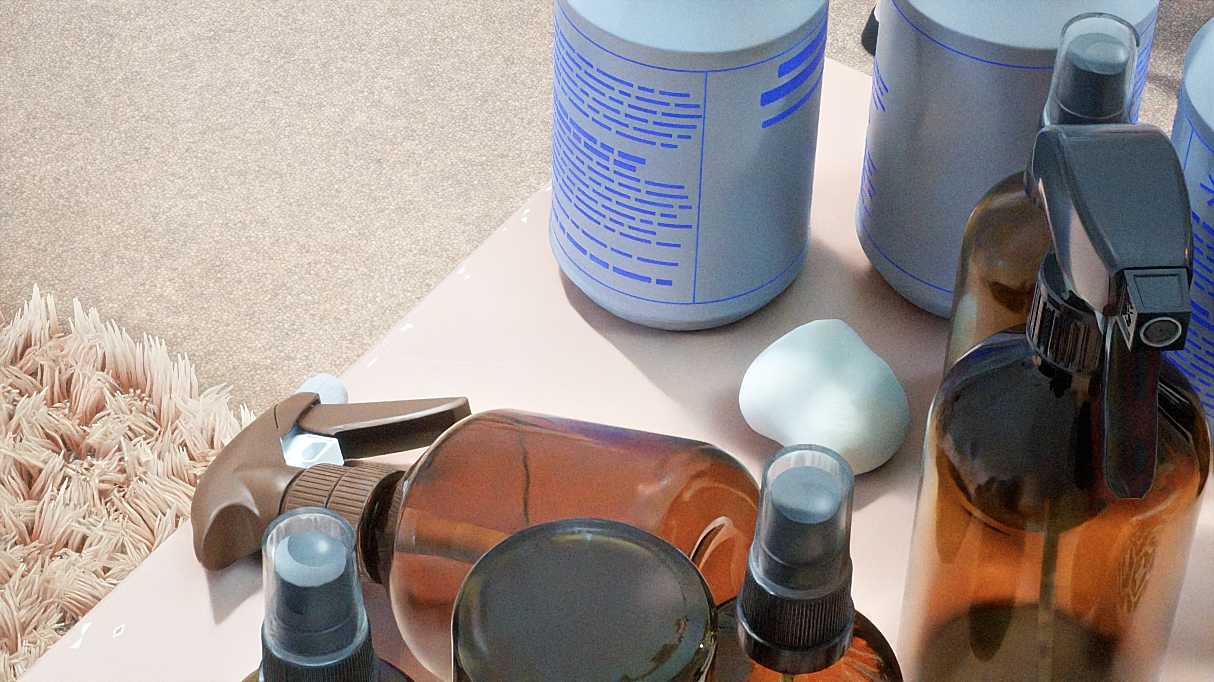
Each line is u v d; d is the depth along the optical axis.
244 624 0.860
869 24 2.029
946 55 0.877
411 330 0.947
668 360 0.940
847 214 0.991
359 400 0.925
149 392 1.796
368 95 1.997
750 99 0.877
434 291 0.961
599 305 0.952
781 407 0.889
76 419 1.730
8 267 1.871
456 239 1.898
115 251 1.884
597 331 0.949
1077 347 0.729
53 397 1.770
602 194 0.910
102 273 1.869
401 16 2.058
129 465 1.707
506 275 0.966
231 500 0.858
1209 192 0.853
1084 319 0.723
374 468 0.848
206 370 1.811
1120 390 0.699
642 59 0.865
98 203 1.915
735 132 0.884
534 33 2.048
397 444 0.894
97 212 1.909
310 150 1.956
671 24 0.857
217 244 1.890
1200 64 0.850
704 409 0.925
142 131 1.966
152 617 0.861
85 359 1.776
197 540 0.853
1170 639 0.864
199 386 1.801
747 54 0.864
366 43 2.036
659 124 0.880
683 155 0.887
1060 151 0.707
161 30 2.042
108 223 1.902
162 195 1.922
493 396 0.927
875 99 0.924
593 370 0.937
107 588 1.655
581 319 0.953
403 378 0.932
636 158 0.892
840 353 0.902
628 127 0.885
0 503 1.701
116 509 1.708
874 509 0.897
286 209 1.915
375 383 0.930
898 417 0.905
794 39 0.872
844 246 0.980
